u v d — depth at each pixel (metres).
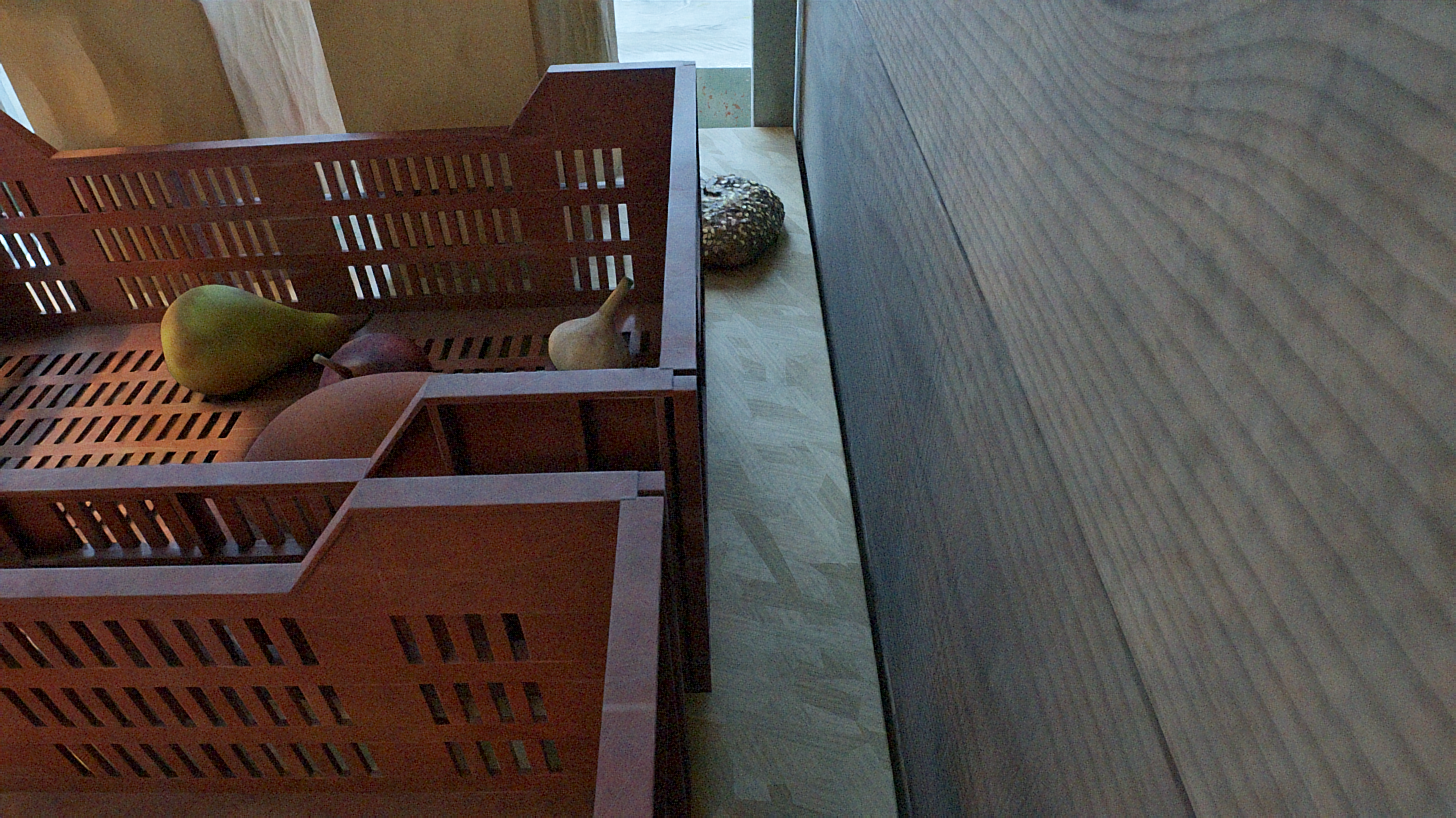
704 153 0.801
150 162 0.514
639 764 0.171
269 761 0.314
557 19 0.555
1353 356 0.091
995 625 0.227
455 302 0.582
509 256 0.560
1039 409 0.189
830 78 0.577
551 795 0.327
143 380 0.538
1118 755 0.152
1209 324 0.120
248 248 0.553
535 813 0.322
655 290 0.578
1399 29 0.082
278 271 0.564
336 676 0.279
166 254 0.554
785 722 0.363
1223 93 0.114
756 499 0.462
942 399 0.282
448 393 0.264
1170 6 0.127
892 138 0.360
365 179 0.524
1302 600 0.100
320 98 0.711
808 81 0.739
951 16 0.256
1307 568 0.099
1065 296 0.173
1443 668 0.079
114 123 0.561
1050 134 0.179
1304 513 0.100
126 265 0.559
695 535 0.303
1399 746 0.084
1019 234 0.200
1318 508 0.097
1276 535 0.105
